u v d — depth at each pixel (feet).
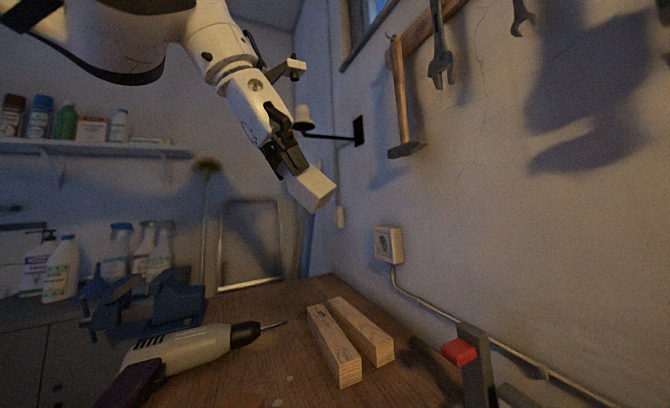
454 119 1.337
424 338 1.515
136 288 2.845
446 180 1.380
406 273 1.691
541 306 0.935
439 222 1.422
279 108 1.023
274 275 4.557
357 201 2.423
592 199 0.806
